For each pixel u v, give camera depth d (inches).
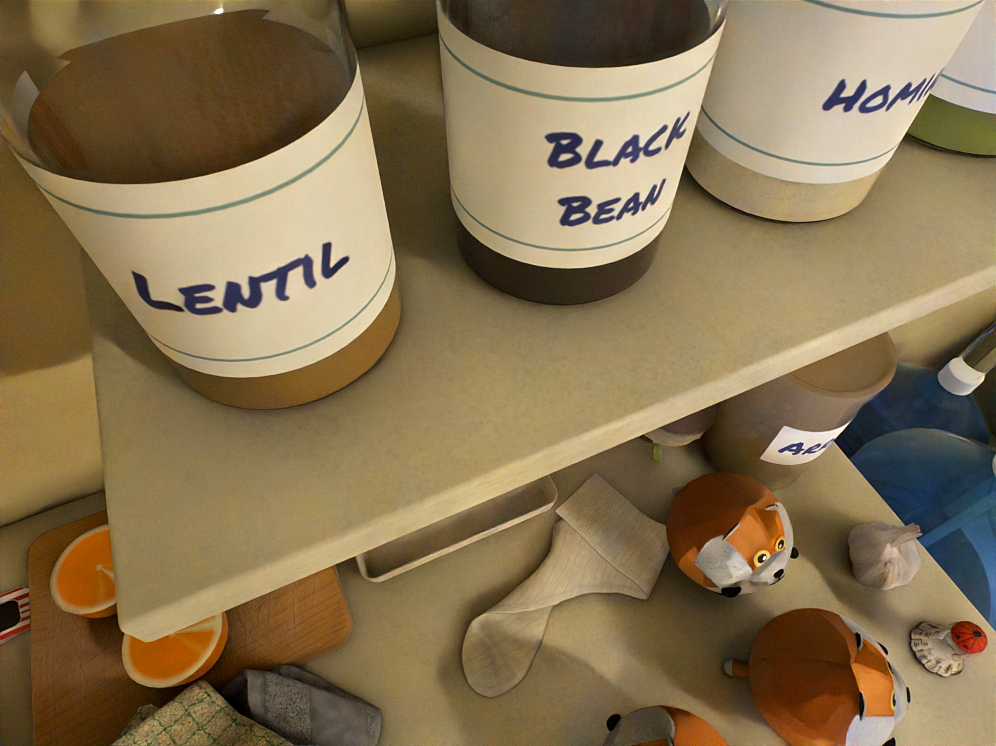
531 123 7.69
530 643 20.65
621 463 24.61
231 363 8.11
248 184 6.14
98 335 10.15
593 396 9.57
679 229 11.71
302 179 6.51
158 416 9.30
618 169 8.19
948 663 19.99
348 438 9.11
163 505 8.50
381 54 15.12
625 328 10.34
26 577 21.86
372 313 8.86
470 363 9.90
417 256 11.24
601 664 20.44
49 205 15.06
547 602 21.23
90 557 20.15
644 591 21.30
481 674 20.15
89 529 22.06
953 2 8.47
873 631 21.11
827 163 10.46
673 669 20.38
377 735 18.57
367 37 15.22
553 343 10.15
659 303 10.66
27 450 20.73
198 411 9.35
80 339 18.32
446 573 22.08
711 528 19.53
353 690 19.94
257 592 8.37
